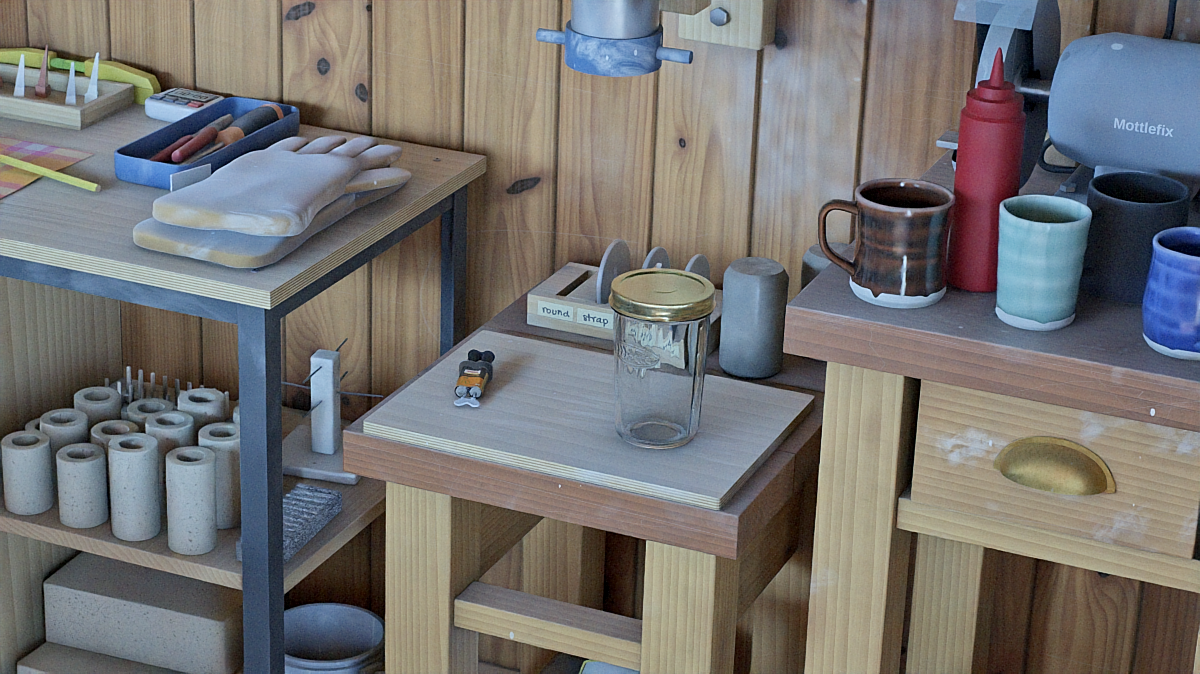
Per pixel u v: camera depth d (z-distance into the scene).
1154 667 2.724
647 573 2.409
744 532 2.338
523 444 2.412
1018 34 2.335
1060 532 2.198
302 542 2.667
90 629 2.947
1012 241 2.137
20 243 2.523
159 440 2.694
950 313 2.187
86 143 2.811
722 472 2.370
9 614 2.932
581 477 2.370
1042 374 2.119
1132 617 2.716
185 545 2.642
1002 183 2.195
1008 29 2.318
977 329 2.155
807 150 2.686
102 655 2.952
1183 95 2.259
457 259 2.835
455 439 2.417
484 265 2.888
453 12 2.797
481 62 2.804
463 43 2.808
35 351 2.885
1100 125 2.289
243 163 2.624
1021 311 2.153
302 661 2.847
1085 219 2.129
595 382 2.553
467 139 2.843
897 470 2.239
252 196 2.507
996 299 2.182
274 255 2.476
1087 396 2.110
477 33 2.794
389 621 2.548
